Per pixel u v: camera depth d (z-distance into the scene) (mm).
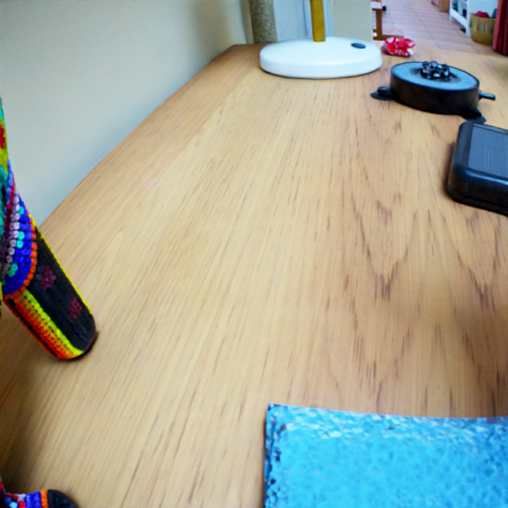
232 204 186
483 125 191
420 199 174
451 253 147
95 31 229
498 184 153
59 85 210
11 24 162
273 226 171
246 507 91
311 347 125
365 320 130
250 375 120
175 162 223
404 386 111
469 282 135
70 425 112
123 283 156
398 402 107
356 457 87
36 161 204
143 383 122
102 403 117
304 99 273
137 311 144
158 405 116
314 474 86
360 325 129
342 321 131
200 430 109
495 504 71
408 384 111
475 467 79
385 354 119
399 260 148
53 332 114
